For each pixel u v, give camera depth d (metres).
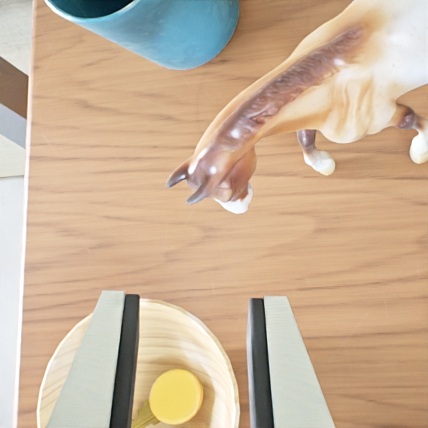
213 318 0.605
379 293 0.572
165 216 0.628
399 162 0.580
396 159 0.581
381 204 0.580
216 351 0.569
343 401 0.569
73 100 0.665
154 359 0.605
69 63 0.671
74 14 0.581
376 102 0.483
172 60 0.620
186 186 0.626
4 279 1.077
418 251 0.568
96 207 0.646
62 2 0.580
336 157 0.594
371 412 0.563
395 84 0.479
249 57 0.625
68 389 0.138
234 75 0.627
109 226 0.641
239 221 0.610
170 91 0.641
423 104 0.581
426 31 0.464
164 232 0.626
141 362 0.607
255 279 0.600
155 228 0.629
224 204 0.483
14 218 1.085
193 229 0.620
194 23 0.592
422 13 0.461
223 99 0.627
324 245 0.588
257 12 0.628
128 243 0.634
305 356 0.147
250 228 0.606
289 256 0.595
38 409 0.602
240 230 0.608
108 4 0.626
